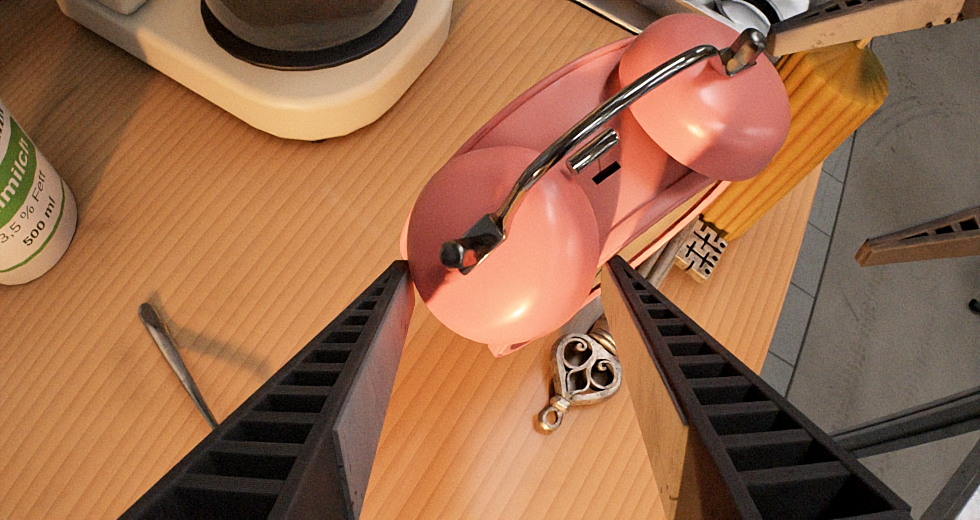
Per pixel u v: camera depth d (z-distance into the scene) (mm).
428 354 306
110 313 287
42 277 287
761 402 90
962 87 1905
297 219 324
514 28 402
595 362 317
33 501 243
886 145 1684
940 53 1962
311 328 302
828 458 76
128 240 304
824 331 1384
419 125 359
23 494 243
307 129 325
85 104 332
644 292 138
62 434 259
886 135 1702
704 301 341
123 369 277
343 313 131
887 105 1762
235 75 308
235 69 309
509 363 310
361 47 323
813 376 1331
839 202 1556
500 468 289
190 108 341
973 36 2079
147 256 302
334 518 87
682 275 345
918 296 1476
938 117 1798
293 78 312
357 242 324
